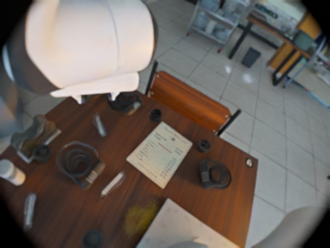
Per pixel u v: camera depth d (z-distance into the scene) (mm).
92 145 504
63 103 561
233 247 422
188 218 442
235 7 3862
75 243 347
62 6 128
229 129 1784
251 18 2250
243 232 468
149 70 2002
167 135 602
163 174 511
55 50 125
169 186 496
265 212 1317
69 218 375
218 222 470
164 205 446
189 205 479
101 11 145
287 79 2836
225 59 2766
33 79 129
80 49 142
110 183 447
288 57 2679
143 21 168
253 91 2408
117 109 587
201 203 491
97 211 404
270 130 1983
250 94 2331
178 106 776
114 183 451
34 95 1363
